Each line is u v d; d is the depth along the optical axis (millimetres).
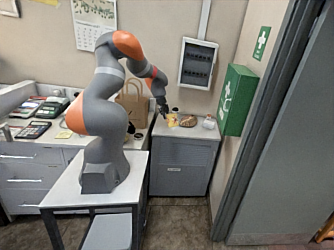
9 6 1184
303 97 911
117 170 878
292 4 761
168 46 1461
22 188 1224
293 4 753
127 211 1503
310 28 798
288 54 832
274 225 1460
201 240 1525
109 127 744
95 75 795
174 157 1558
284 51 830
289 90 916
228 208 1349
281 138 1024
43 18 1248
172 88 1637
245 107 1076
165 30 1402
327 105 953
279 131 998
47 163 1161
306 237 1621
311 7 745
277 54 844
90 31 1313
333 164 1187
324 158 1149
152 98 1636
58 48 1348
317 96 918
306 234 1595
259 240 1545
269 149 1054
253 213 1344
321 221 1520
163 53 1481
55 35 1306
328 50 809
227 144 1454
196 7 1360
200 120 1750
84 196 806
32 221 1388
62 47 1349
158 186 1696
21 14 1219
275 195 1271
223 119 1171
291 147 1067
